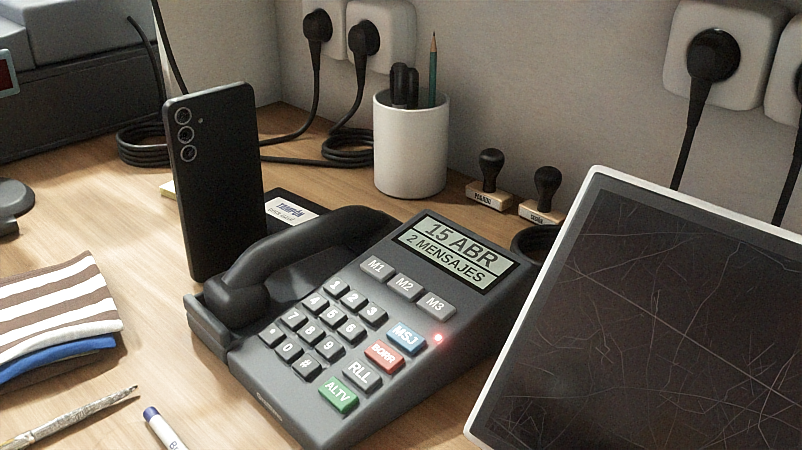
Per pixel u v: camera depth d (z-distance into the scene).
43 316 0.509
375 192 0.730
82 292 0.537
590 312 0.367
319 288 0.510
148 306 0.550
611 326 0.358
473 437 0.392
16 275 0.564
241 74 0.912
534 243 0.627
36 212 0.685
